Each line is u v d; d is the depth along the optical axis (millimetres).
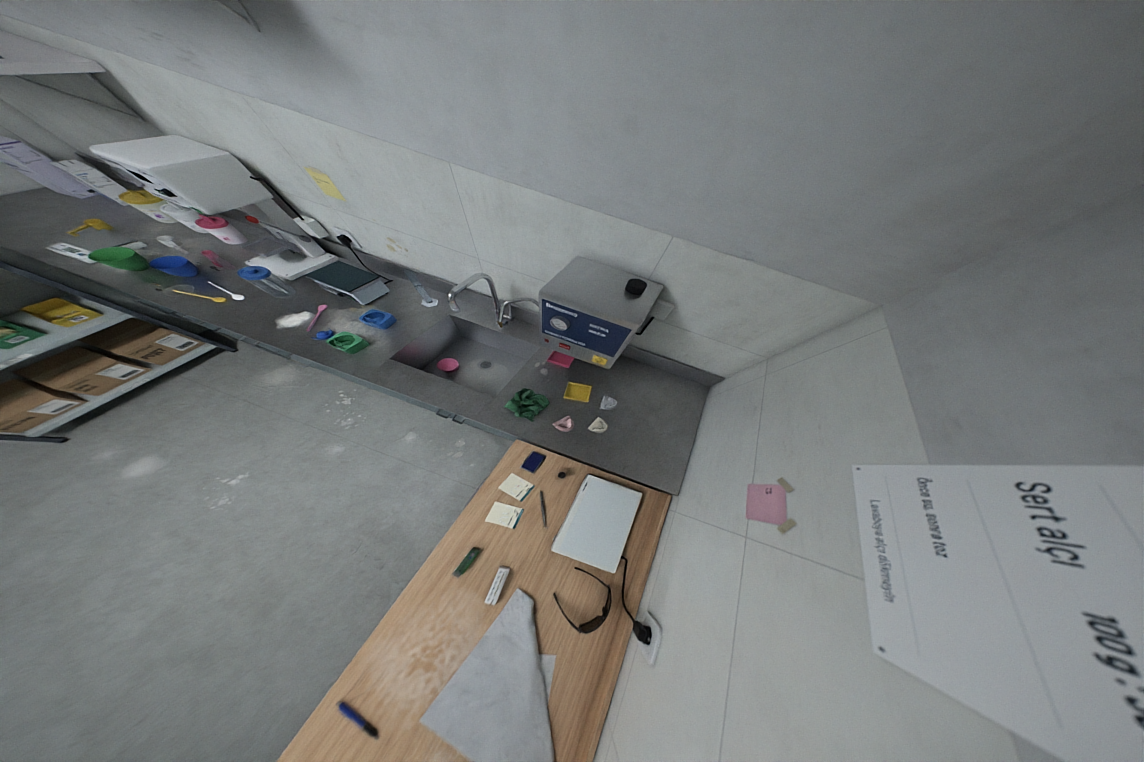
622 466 831
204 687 969
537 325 1092
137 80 658
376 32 414
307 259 1069
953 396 348
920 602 272
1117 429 231
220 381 1567
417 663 597
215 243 1063
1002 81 277
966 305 396
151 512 1204
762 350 784
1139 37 236
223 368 1611
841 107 328
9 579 1032
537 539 765
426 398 849
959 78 283
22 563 1060
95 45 608
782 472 520
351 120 562
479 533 750
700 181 449
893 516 330
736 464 656
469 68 416
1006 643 220
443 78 440
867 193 392
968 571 257
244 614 1081
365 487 1393
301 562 1194
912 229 412
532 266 791
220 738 917
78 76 713
